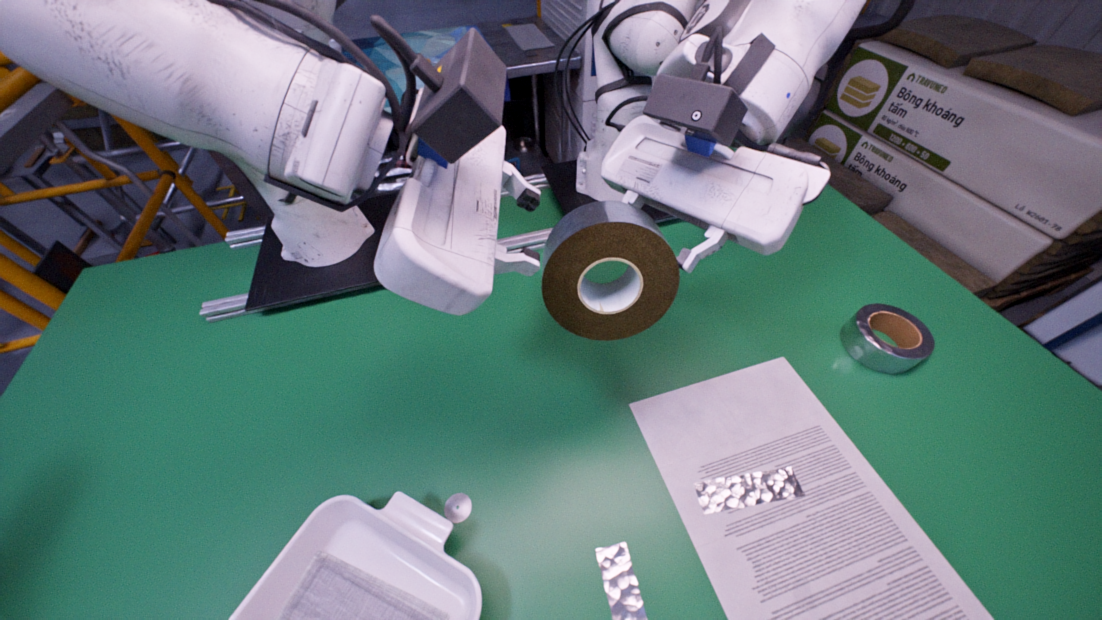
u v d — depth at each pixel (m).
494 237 0.291
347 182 0.206
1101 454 0.565
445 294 0.258
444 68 0.237
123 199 1.712
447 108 0.216
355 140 0.199
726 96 0.279
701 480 0.552
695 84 0.292
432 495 0.547
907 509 0.524
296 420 0.621
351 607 0.461
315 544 0.484
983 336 0.696
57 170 2.593
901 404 0.618
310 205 0.708
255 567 0.497
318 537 0.486
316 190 0.245
